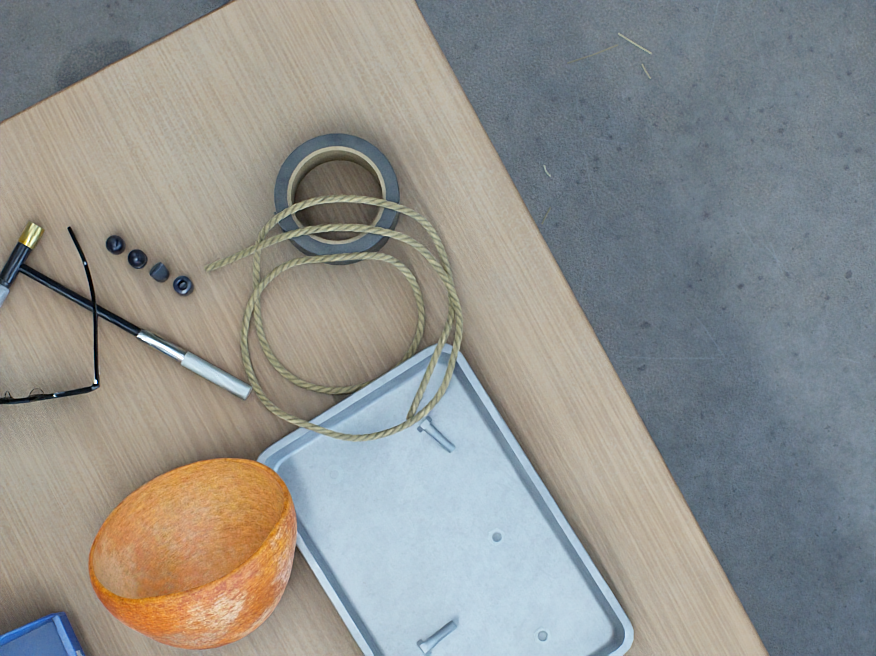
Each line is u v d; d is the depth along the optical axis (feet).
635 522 6.098
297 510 6.096
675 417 8.917
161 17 9.072
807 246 8.982
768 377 8.932
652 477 6.110
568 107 9.036
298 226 6.016
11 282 6.126
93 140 6.198
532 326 6.149
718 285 8.967
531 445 6.118
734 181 9.007
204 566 6.065
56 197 6.183
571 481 6.109
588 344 6.144
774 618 8.842
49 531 6.097
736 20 9.069
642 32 9.064
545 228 8.989
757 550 8.867
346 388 6.113
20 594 6.081
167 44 6.224
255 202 6.182
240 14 6.232
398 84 6.213
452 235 6.173
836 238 8.985
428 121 6.203
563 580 6.079
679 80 9.046
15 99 9.040
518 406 6.128
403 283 6.160
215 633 5.685
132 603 5.609
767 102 9.037
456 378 6.126
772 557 8.865
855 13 9.071
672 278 8.970
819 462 8.900
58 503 6.104
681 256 8.978
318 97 6.209
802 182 9.006
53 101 6.209
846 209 8.996
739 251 8.980
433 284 6.160
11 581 6.084
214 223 6.176
